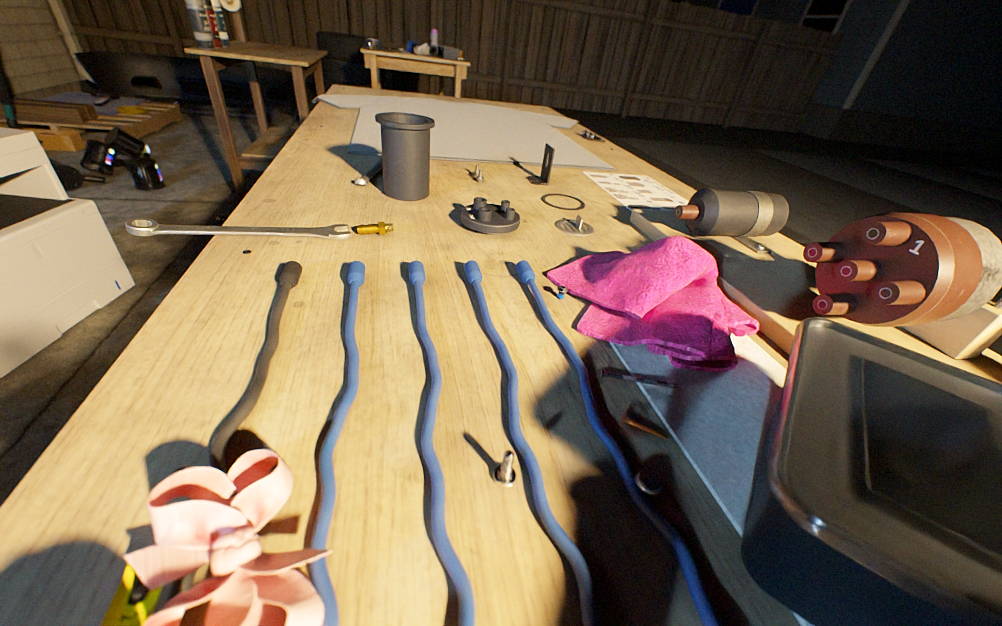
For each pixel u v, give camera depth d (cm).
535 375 29.6
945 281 28.0
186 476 17.9
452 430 24.7
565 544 19.3
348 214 48.9
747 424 27.8
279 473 18.7
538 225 53.5
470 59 659.5
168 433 22.2
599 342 33.9
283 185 54.0
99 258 144.0
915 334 37.6
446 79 668.2
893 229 28.8
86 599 15.9
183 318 30.0
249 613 14.5
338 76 394.0
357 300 33.4
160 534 16.4
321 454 21.6
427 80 662.8
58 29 365.8
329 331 30.8
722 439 26.4
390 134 50.0
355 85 402.1
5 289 116.0
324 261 39.2
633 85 731.0
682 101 778.3
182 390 24.7
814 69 806.5
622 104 759.8
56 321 130.9
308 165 62.0
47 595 15.9
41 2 348.5
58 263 130.0
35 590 15.9
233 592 15.6
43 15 350.3
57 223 128.6
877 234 29.1
